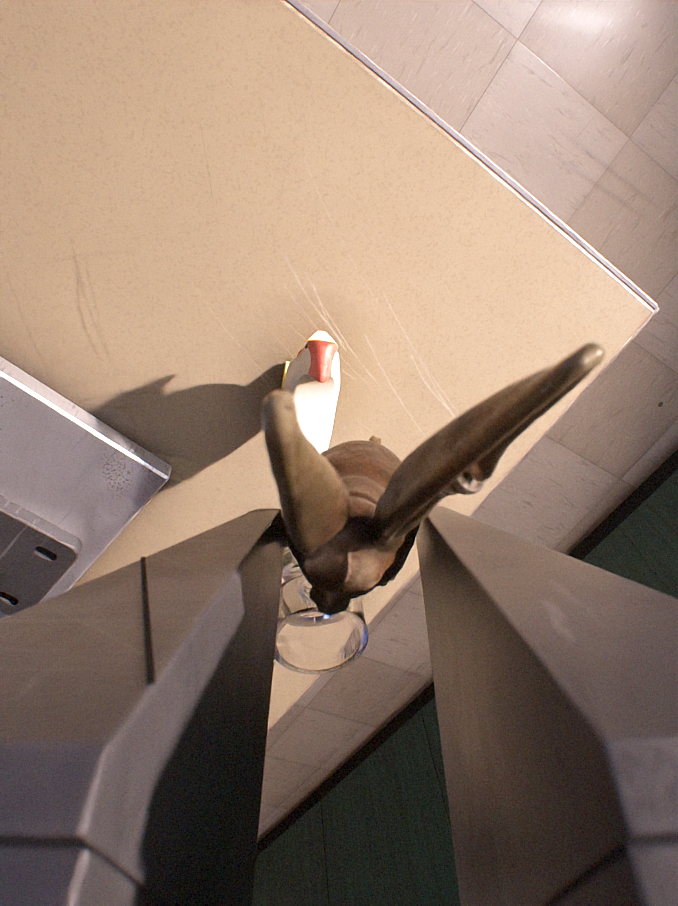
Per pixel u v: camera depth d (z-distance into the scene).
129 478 0.328
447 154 0.273
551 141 1.116
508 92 1.064
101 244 0.277
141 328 0.300
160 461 0.337
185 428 0.333
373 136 0.265
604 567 1.516
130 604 0.060
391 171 0.274
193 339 0.307
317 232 0.285
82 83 0.242
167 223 0.275
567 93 1.074
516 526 1.625
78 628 0.053
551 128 1.104
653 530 1.440
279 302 0.301
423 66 1.028
